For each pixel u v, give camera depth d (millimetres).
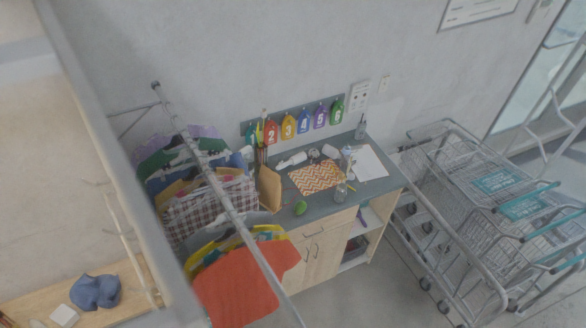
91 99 789
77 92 795
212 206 1661
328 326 2995
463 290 3226
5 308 2377
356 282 3187
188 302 601
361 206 2850
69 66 830
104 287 2344
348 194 2363
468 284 3256
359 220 2816
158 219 1750
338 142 2560
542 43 2848
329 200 2331
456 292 2852
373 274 3233
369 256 3189
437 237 3233
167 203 1691
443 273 2966
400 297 3153
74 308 2408
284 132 2291
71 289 2322
